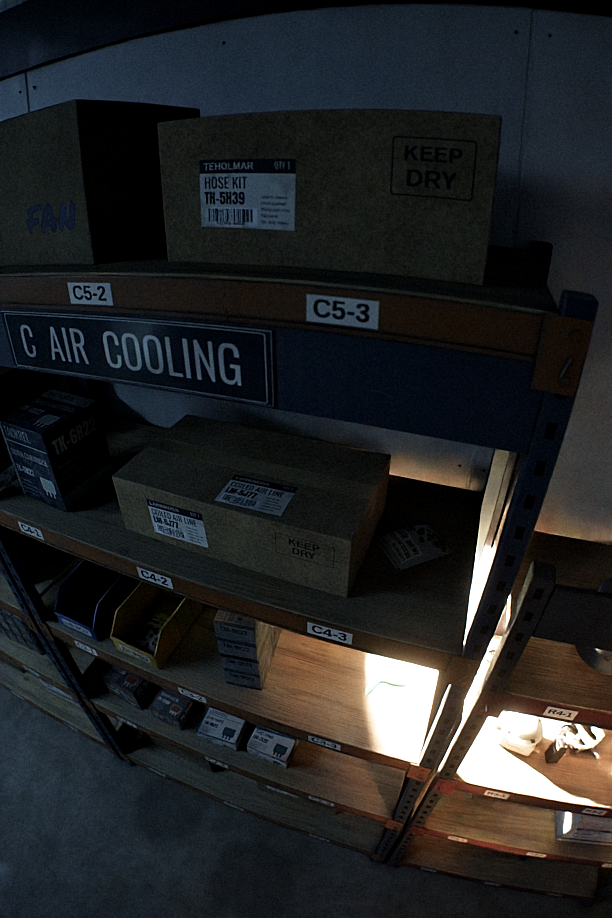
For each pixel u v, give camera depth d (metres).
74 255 0.655
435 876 1.509
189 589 0.902
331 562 0.820
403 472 1.210
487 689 0.768
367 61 0.759
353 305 0.514
